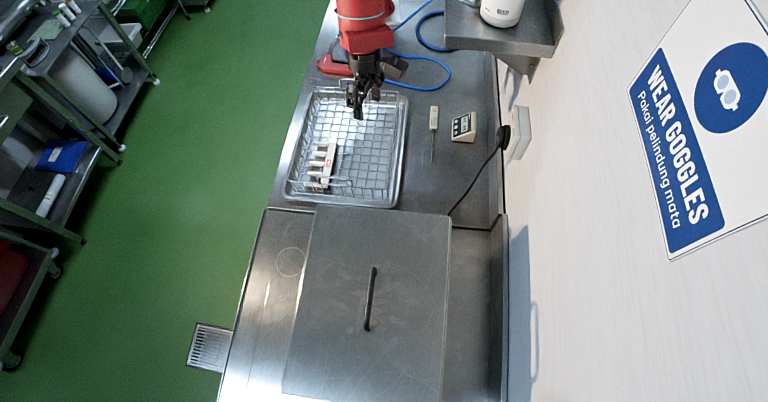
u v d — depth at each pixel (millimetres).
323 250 688
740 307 210
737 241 218
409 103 1191
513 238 807
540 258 620
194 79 2519
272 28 2730
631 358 320
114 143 2291
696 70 263
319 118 1176
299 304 643
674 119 289
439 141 1119
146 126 2342
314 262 678
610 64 413
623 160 377
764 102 203
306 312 636
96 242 1959
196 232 1968
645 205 329
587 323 420
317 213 723
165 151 2235
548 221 599
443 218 708
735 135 223
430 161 1088
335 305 640
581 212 475
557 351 496
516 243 779
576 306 457
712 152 244
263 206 2026
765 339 192
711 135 245
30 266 1724
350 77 1255
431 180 1059
